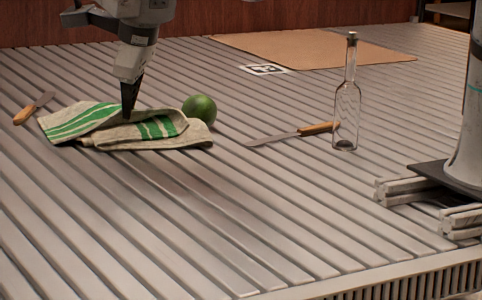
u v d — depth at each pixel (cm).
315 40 230.0
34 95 167.5
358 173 132.3
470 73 117.9
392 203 119.8
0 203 116.7
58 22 211.6
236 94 174.3
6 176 125.5
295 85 185.1
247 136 149.5
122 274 97.2
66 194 119.4
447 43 234.7
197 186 124.3
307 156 139.0
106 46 214.7
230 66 197.9
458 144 121.5
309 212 117.8
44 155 134.4
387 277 99.8
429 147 146.1
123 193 120.6
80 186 122.5
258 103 168.4
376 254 104.9
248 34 234.3
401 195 120.5
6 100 163.4
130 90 139.4
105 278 96.9
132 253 102.4
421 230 112.4
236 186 126.5
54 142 138.1
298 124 155.9
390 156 140.7
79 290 94.1
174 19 226.4
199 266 100.5
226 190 123.2
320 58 208.8
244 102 169.5
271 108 165.4
